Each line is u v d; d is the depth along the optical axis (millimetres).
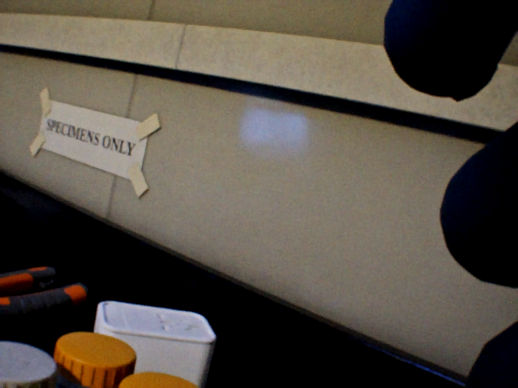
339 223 432
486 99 349
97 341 321
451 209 99
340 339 404
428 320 385
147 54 543
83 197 623
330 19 445
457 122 377
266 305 445
